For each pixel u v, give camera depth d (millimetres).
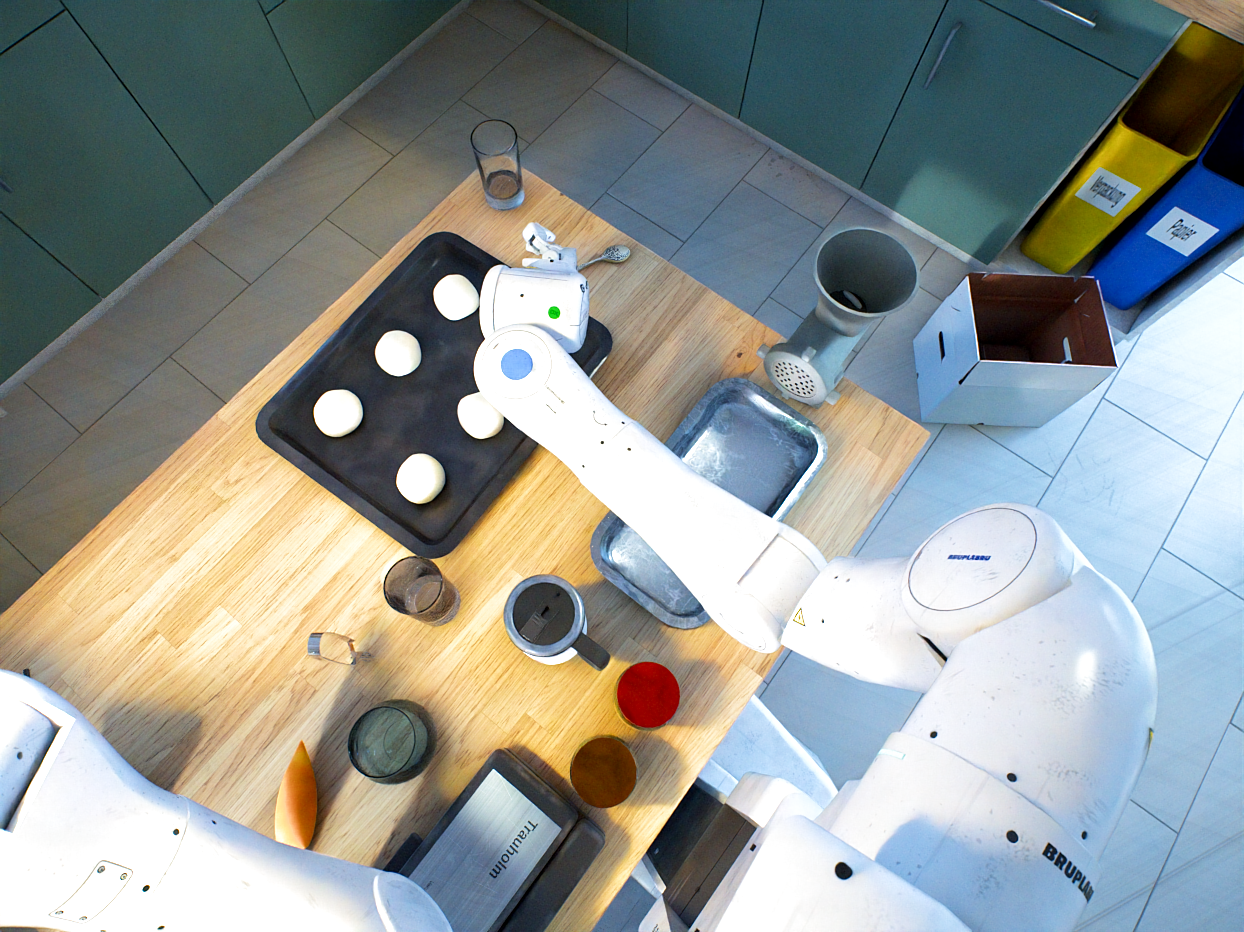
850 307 855
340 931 465
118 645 875
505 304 685
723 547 628
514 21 2481
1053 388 1756
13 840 347
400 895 532
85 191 1766
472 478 950
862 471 957
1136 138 1594
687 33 2077
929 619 399
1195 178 1581
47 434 1949
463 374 1002
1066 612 355
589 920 779
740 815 721
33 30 1495
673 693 758
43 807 365
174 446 1939
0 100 1516
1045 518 391
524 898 729
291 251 2155
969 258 2132
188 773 827
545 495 943
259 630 882
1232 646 1775
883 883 250
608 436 660
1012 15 1511
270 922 442
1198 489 1914
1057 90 1562
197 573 905
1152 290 1861
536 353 662
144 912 398
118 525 926
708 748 839
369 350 1014
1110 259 1865
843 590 529
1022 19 1500
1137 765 329
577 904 784
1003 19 1523
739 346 1020
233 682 861
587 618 889
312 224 2188
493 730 844
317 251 2156
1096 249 2031
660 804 818
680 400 991
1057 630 349
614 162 2275
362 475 950
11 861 346
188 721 846
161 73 1745
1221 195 1573
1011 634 358
